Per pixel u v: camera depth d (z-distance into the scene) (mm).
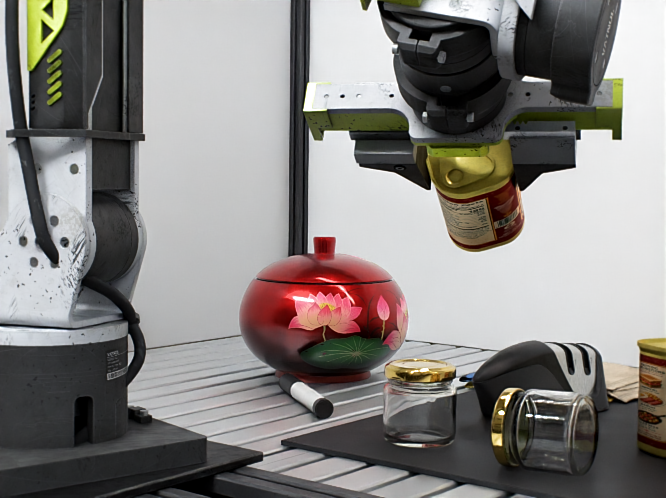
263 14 1515
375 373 1234
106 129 670
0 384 653
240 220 1499
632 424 962
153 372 1215
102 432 671
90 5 642
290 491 646
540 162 679
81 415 682
